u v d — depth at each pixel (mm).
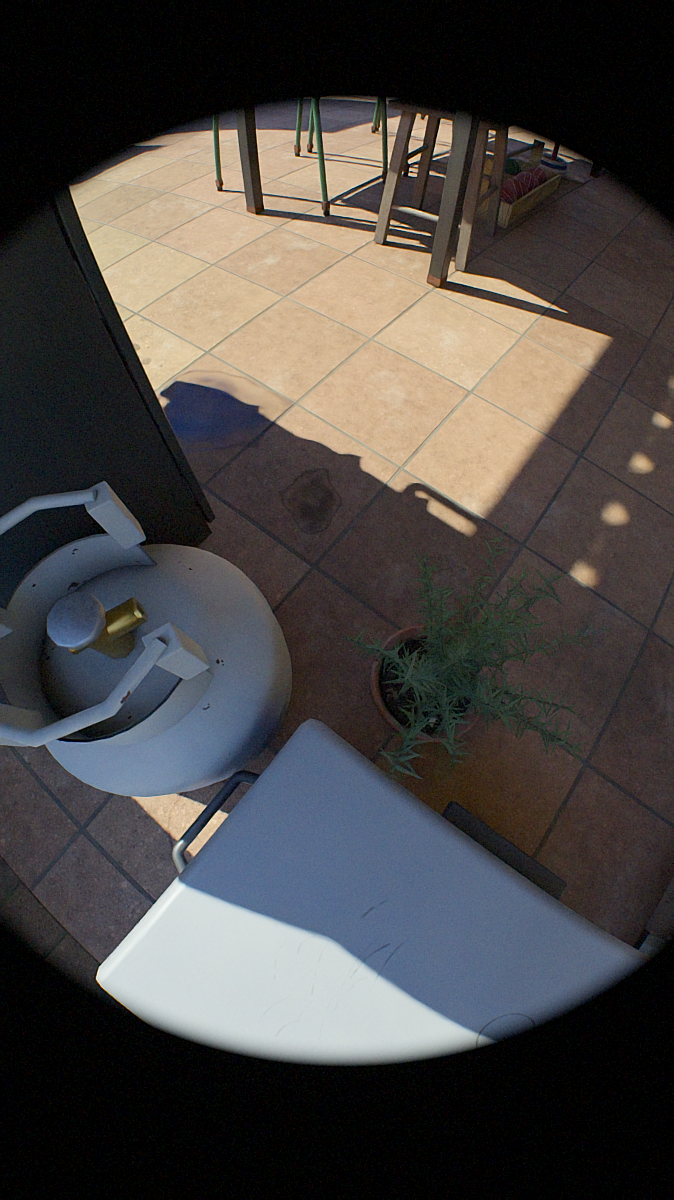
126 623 375
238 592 492
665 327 1183
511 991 302
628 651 779
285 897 332
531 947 317
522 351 1092
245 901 329
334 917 327
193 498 661
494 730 720
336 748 381
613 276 1281
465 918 327
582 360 1090
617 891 617
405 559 842
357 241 1285
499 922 326
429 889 337
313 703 731
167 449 555
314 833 352
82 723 270
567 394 1035
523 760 701
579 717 730
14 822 634
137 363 425
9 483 383
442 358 1068
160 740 406
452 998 301
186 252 1251
